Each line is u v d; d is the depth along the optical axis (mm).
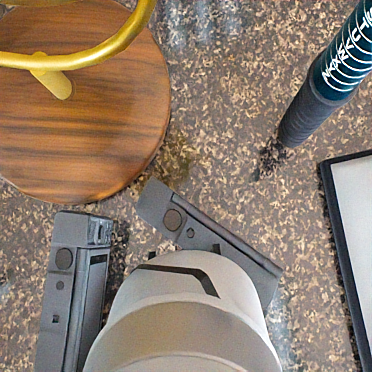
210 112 290
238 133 287
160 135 277
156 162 289
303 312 269
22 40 286
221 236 222
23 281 286
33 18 289
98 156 272
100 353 111
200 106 291
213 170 285
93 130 273
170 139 290
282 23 294
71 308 224
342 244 260
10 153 279
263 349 114
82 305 230
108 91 275
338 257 268
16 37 287
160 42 300
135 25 179
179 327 105
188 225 223
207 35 297
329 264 271
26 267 287
